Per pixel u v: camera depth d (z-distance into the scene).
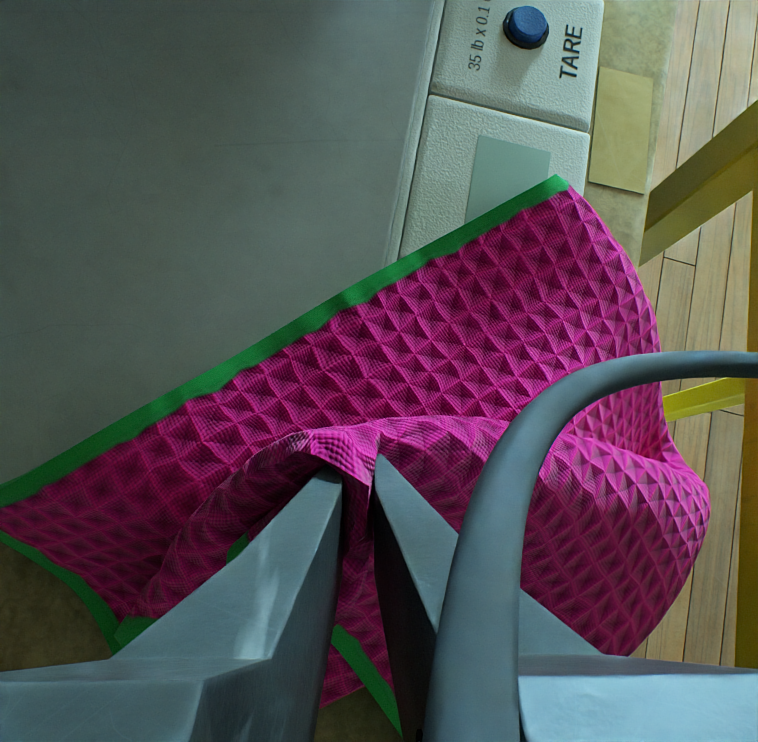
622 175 0.253
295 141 0.193
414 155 0.209
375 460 0.117
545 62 0.223
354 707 0.202
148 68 0.191
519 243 0.195
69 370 0.171
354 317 0.182
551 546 0.168
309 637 0.090
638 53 0.266
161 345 0.176
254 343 0.180
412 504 0.104
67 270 0.176
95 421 0.170
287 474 0.131
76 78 0.188
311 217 0.189
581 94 0.222
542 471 0.152
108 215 0.181
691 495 0.209
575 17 0.228
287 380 0.176
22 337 0.171
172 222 0.183
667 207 0.378
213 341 0.178
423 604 0.079
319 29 0.202
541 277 0.197
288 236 0.187
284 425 0.173
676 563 0.202
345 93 0.199
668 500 0.194
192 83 0.192
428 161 0.209
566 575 0.177
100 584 0.191
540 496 0.153
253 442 0.170
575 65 0.224
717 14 1.291
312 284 0.185
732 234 1.196
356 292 0.183
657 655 1.023
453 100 0.215
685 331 1.143
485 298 0.193
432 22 0.220
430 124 0.212
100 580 0.190
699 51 1.267
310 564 0.087
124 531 0.169
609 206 0.250
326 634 0.104
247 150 0.191
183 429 0.166
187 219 0.184
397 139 0.198
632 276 0.211
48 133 0.183
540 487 0.152
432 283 0.190
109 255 0.179
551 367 0.194
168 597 0.158
